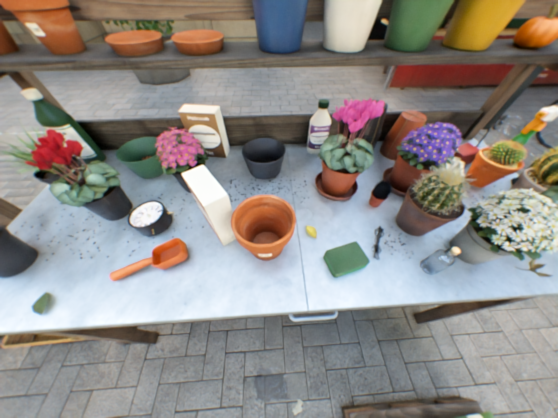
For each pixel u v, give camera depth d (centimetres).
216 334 112.6
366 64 46.9
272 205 48.5
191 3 48.4
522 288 45.9
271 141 70.0
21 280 46.5
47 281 46.4
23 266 47.3
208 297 44.4
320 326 115.3
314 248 52.1
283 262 49.6
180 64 44.5
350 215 59.0
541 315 119.5
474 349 108.8
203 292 45.0
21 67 43.1
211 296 44.5
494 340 111.5
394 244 53.0
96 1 47.1
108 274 47.5
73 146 44.3
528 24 48.0
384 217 58.6
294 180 68.3
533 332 113.9
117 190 52.9
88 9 48.1
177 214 59.0
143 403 94.8
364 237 54.3
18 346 98.7
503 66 306.7
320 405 94.7
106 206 52.1
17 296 44.3
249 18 51.2
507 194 39.7
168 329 114.0
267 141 70.4
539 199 38.1
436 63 47.6
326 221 57.6
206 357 106.0
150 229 51.6
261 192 64.8
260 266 49.0
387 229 56.0
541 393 97.8
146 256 50.5
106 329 78.5
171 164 56.7
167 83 345.8
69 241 53.1
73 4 47.3
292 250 51.7
